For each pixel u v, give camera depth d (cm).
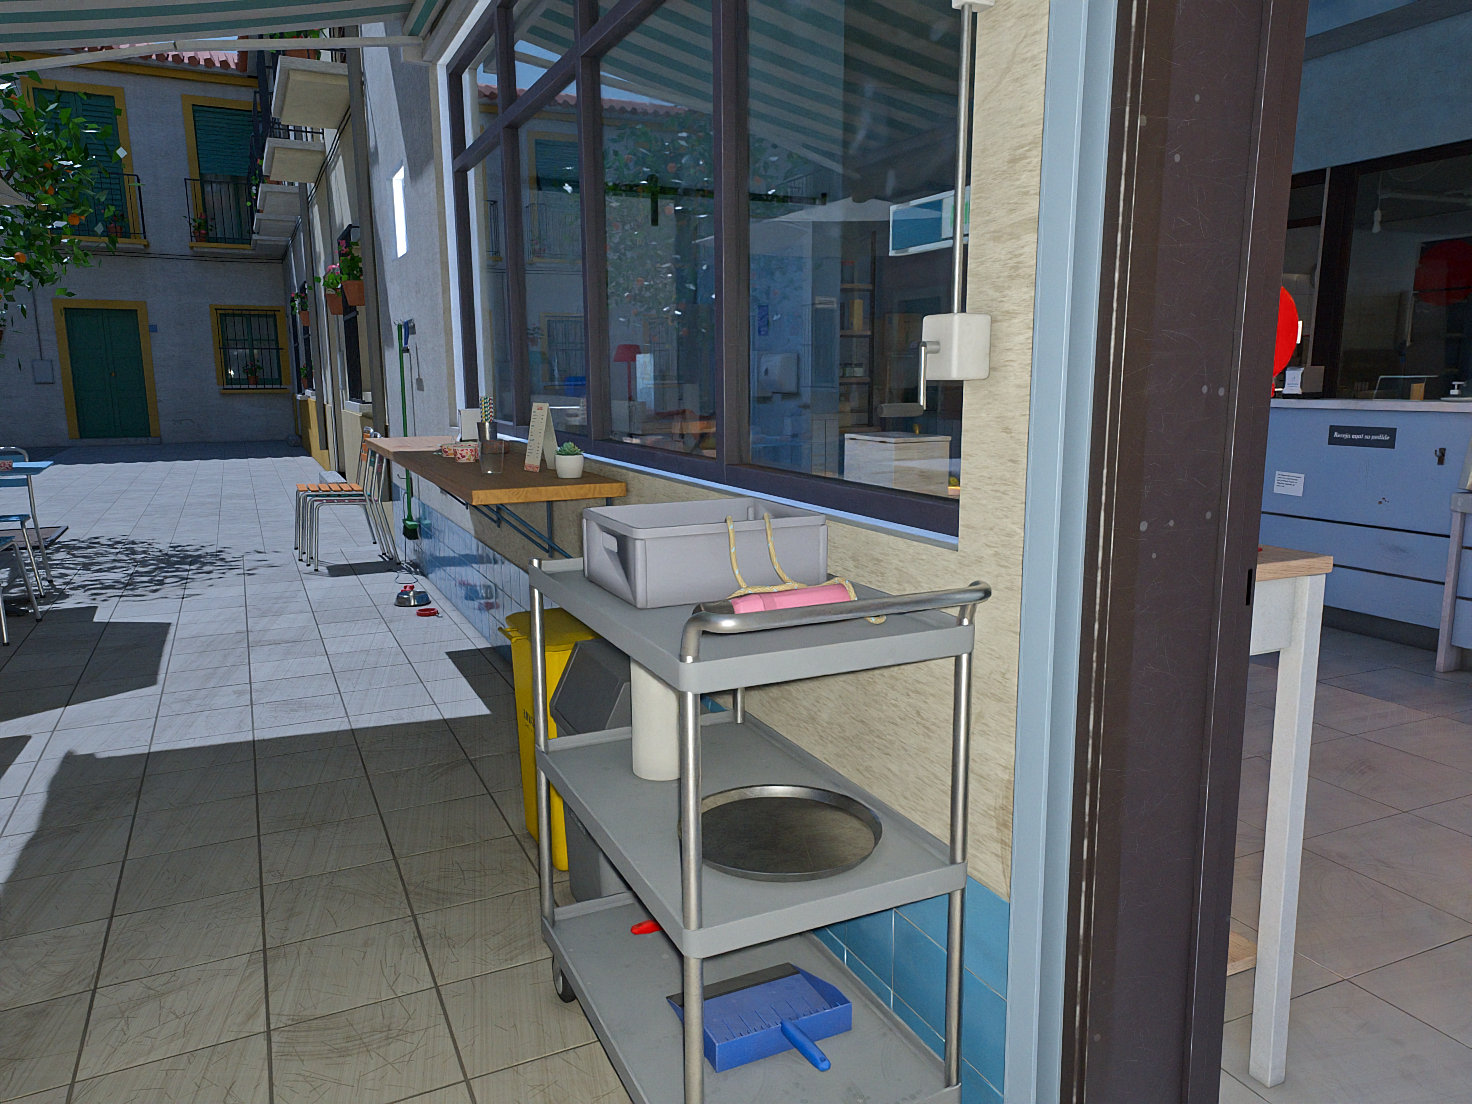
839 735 190.9
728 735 206.6
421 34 462.8
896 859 154.2
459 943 225.0
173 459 1491.7
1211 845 141.0
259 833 280.3
